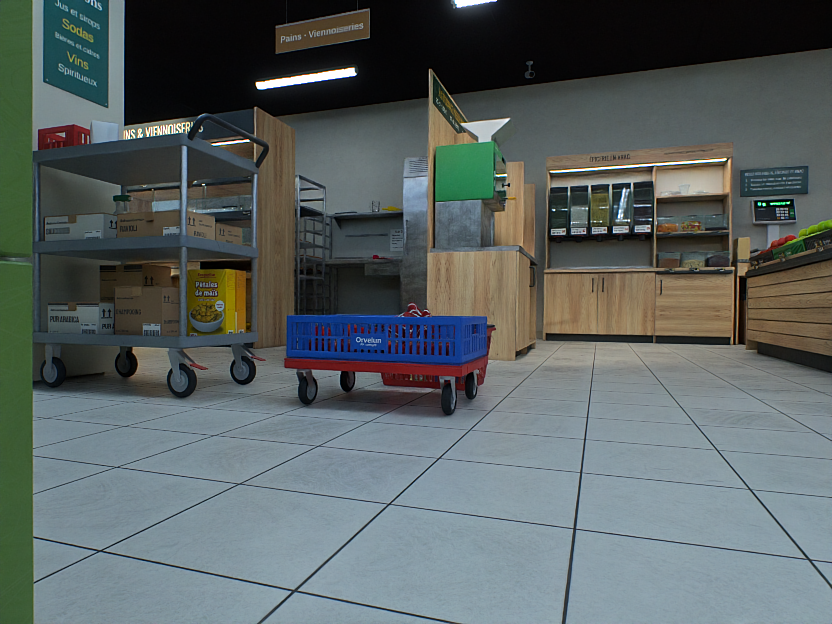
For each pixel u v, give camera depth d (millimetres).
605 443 1343
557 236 5857
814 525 834
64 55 2352
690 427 1535
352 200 7075
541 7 4688
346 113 7090
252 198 2315
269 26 5042
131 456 1191
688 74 5776
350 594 624
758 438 1407
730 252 5366
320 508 892
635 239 5945
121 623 562
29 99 337
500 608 597
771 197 5540
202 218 2040
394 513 873
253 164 2284
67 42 2364
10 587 330
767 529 818
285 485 1006
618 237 5734
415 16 4850
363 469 1111
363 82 6283
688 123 5782
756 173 5568
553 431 1472
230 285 2214
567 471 1108
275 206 4554
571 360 3562
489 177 3574
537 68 5879
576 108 6153
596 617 581
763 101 5553
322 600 610
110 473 1068
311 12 4799
